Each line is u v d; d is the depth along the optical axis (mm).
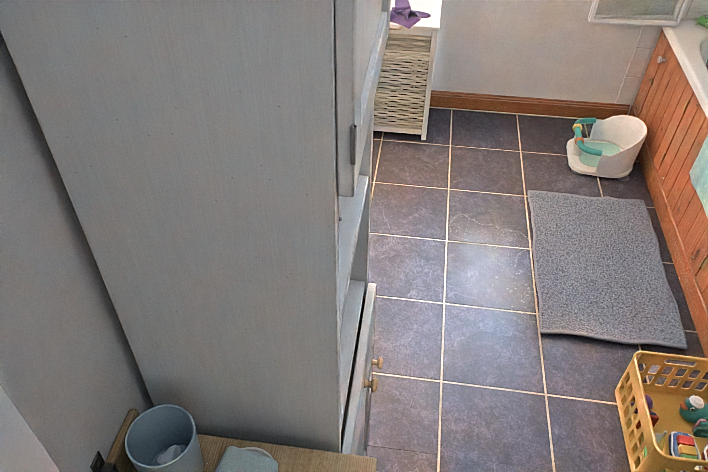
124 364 938
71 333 779
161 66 569
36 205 681
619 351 2150
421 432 1921
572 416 1967
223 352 878
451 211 2679
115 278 795
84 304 803
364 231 1205
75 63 580
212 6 522
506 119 3208
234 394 953
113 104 606
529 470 1837
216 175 651
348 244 980
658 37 2896
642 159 2907
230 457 916
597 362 2116
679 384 1987
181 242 730
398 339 2178
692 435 1922
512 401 2003
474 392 2025
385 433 1917
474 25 2972
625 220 2623
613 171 2810
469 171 2885
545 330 2185
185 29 540
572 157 2916
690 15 2800
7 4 548
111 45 561
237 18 526
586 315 2245
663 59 2768
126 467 947
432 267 2434
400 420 1950
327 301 768
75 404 808
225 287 777
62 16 548
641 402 1801
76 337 792
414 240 2545
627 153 2742
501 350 2148
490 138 3082
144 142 634
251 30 532
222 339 856
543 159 2957
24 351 687
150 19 538
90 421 852
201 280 774
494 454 1871
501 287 2361
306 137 601
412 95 2912
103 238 745
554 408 1986
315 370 877
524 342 2174
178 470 864
